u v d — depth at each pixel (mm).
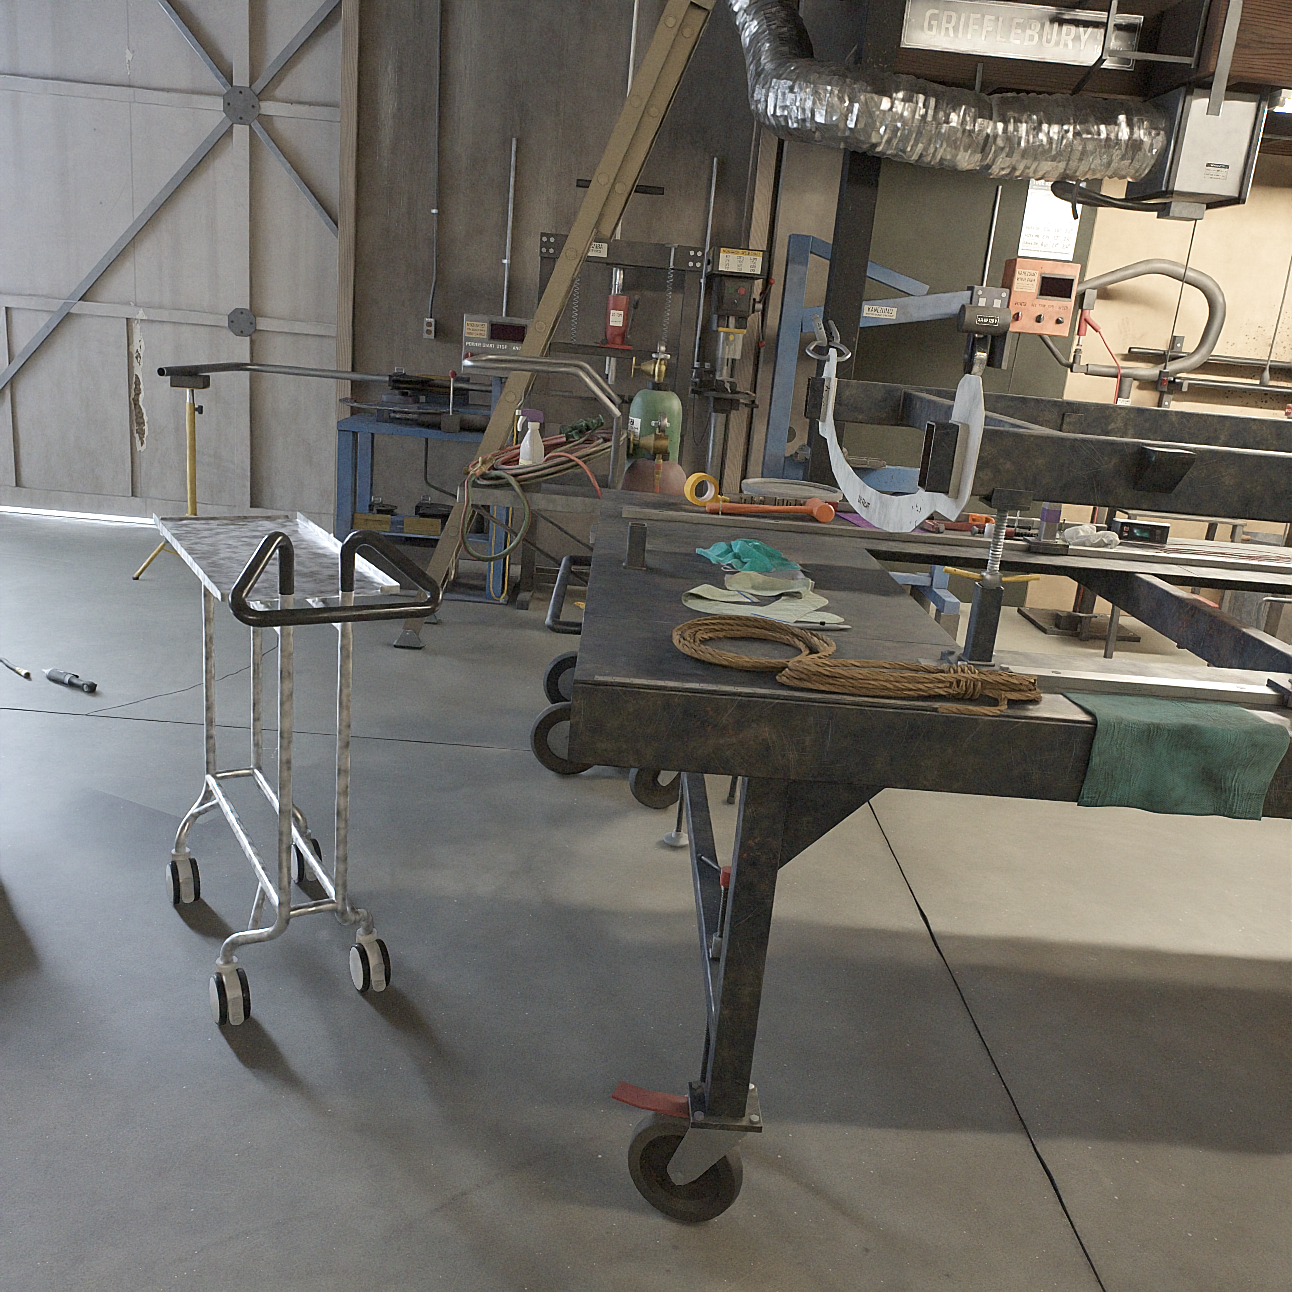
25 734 3658
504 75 5930
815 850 3363
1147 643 6167
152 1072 2179
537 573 5817
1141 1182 2132
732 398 5590
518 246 6159
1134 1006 2708
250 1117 2086
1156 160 4419
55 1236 1793
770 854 1722
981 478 1698
